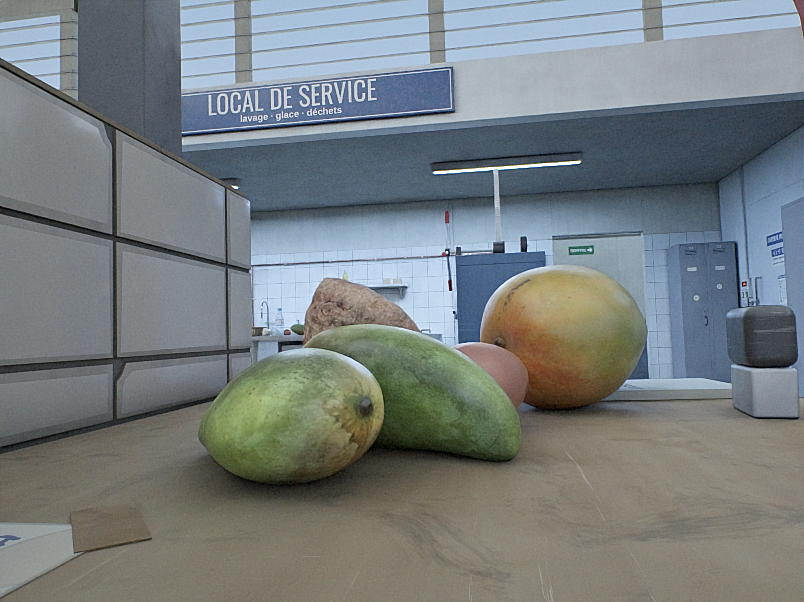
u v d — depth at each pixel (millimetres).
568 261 8444
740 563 153
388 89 4083
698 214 6972
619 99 3868
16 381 364
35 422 378
